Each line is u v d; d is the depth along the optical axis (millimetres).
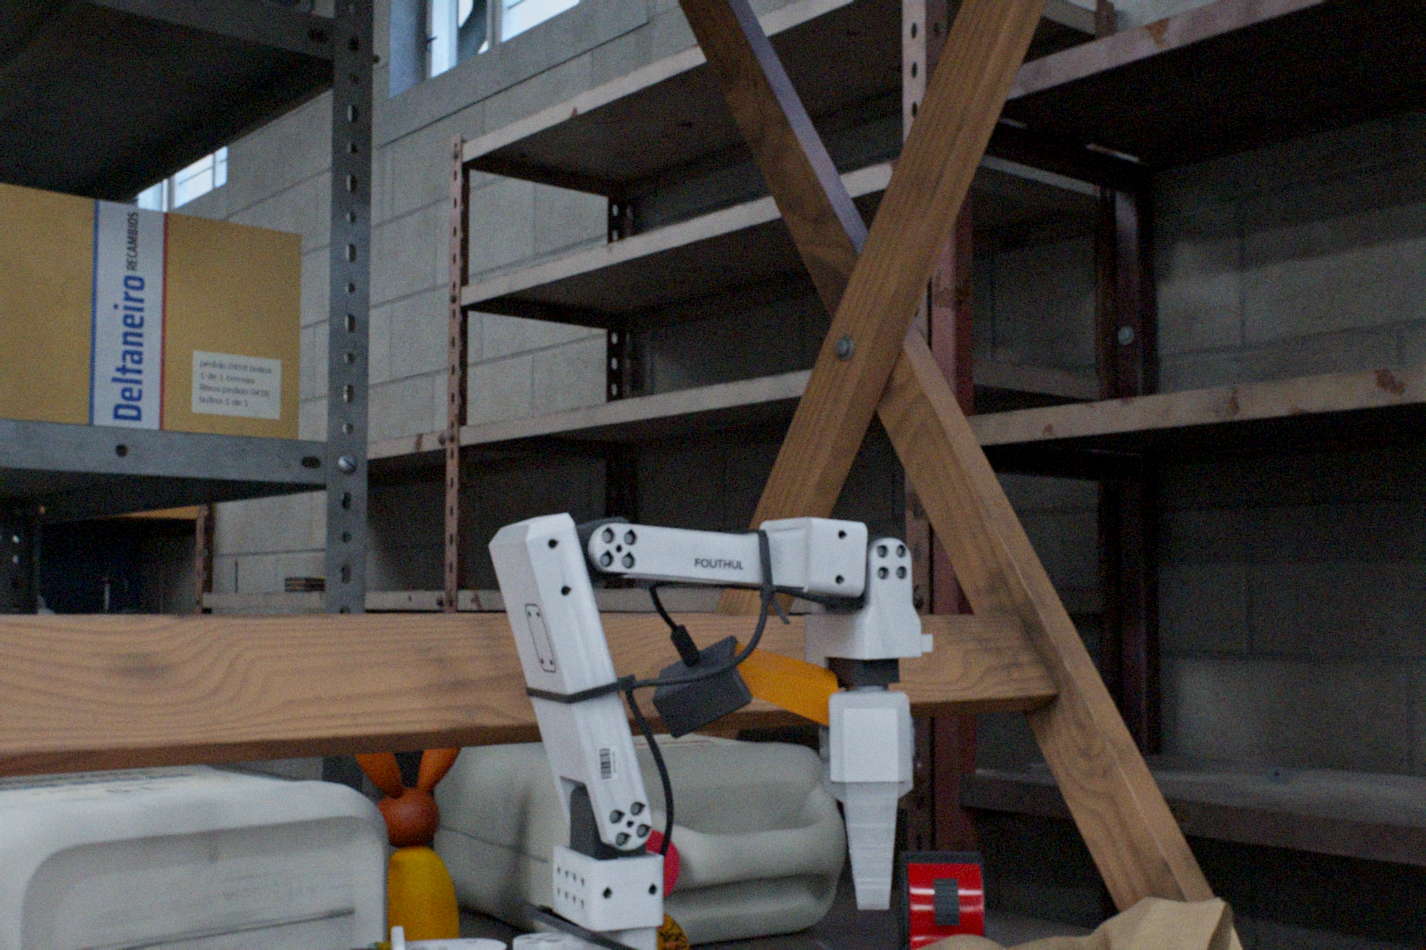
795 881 1080
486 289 2750
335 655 750
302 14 1288
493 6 3734
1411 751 1866
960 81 1107
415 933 937
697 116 2668
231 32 1248
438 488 3643
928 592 1923
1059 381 2109
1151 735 2096
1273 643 2005
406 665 770
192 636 713
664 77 2379
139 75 1444
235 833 796
